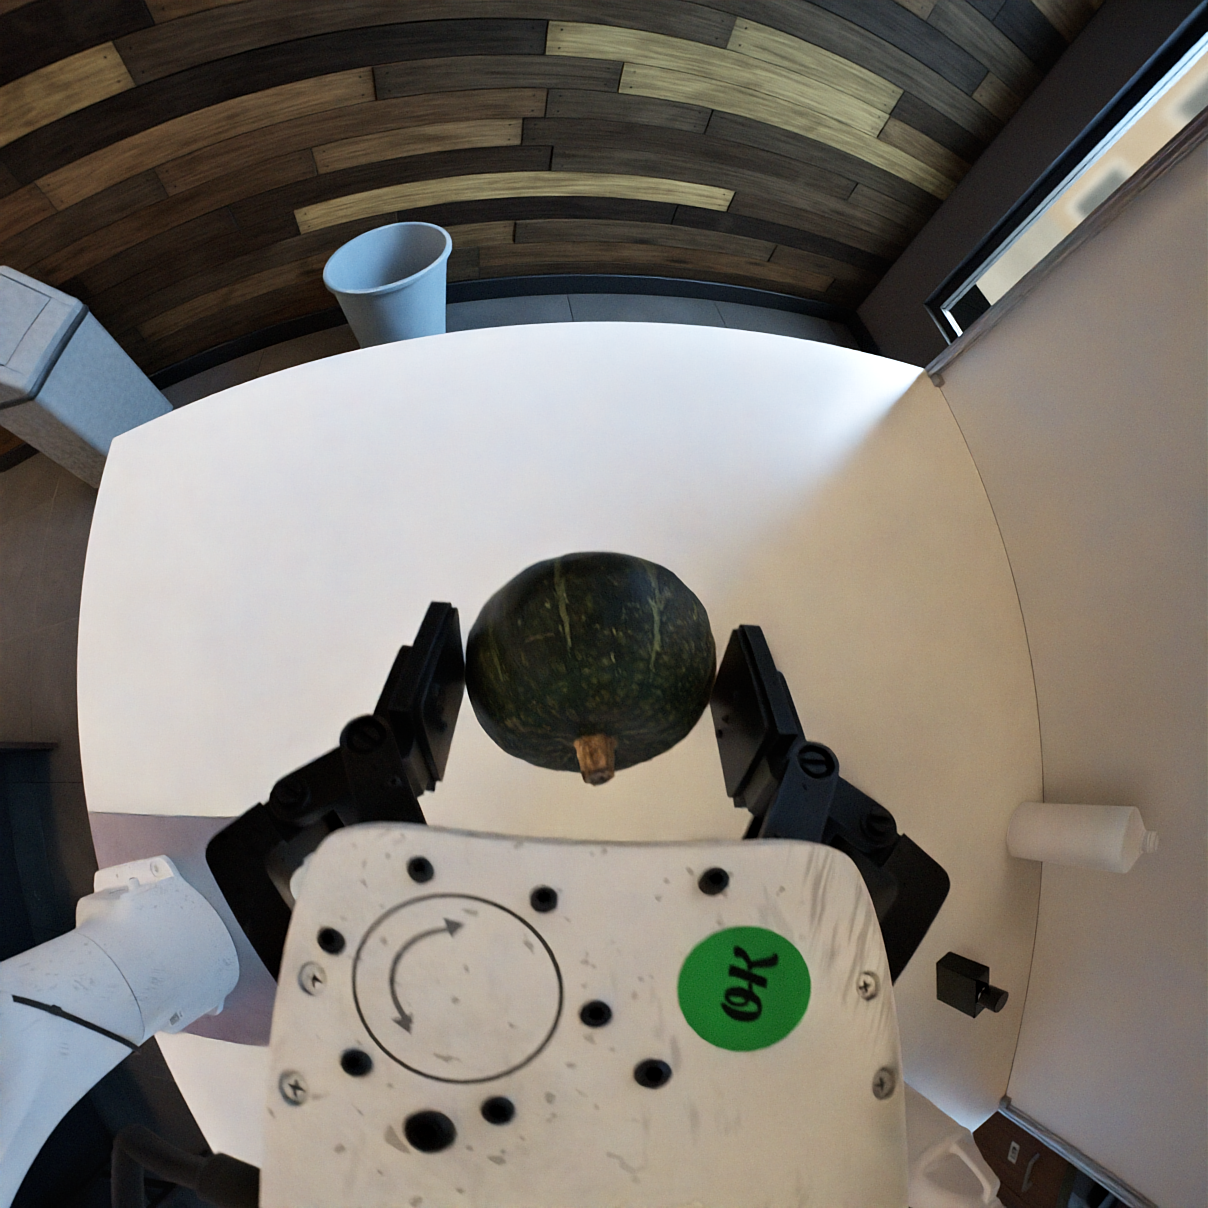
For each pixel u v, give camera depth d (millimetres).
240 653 358
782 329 1645
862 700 451
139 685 324
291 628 373
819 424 516
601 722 120
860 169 881
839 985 50
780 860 70
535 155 865
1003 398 479
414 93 563
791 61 539
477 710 127
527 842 70
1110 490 340
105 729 303
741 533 463
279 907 62
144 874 269
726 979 51
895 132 698
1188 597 247
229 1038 250
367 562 397
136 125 309
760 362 522
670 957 55
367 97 531
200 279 830
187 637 348
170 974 193
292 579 381
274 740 350
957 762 461
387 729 91
